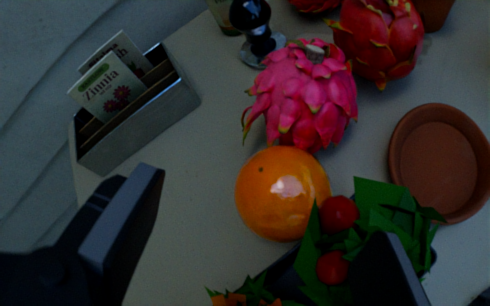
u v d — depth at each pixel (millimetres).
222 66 372
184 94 325
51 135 465
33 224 580
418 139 236
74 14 339
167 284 261
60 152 512
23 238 586
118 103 339
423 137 235
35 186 517
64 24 339
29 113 401
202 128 335
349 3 208
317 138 233
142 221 58
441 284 174
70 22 344
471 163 202
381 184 158
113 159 341
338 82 206
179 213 295
